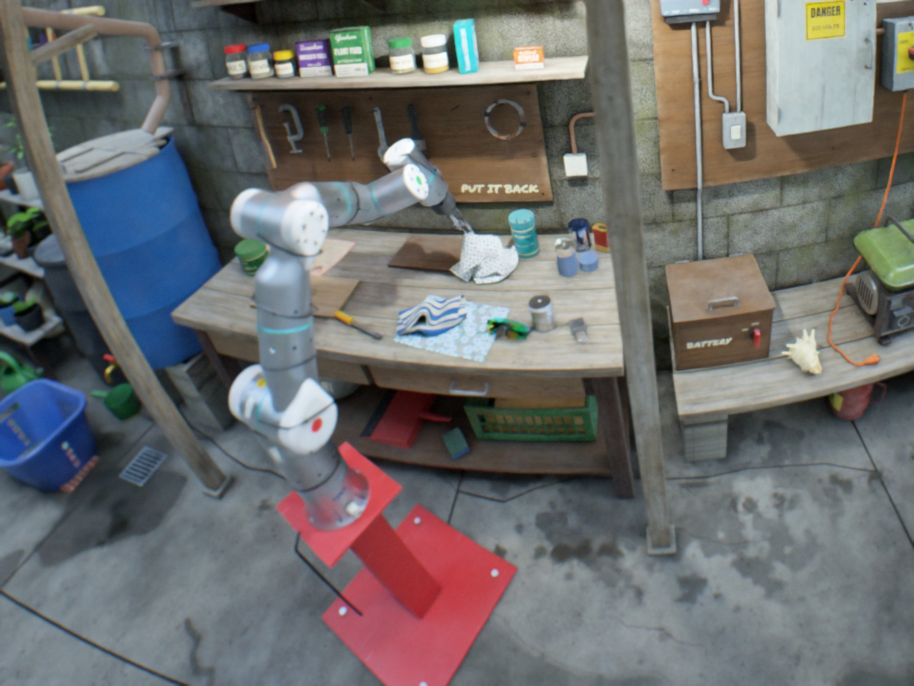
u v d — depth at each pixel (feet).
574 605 2.220
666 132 4.635
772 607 2.096
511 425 3.526
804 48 4.210
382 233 4.724
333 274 3.854
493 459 3.324
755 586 2.304
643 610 2.177
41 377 2.619
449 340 3.142
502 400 3.984
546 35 4.578
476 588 2.282
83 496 1.911
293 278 1.911
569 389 3.027
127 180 3.235
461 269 3.930
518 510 3.159
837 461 3.463
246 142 4.563
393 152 3.532
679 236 4.926
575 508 3.219
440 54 4.148
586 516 3.128
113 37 4.288
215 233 4.699
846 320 4.349
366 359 2.852
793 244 5.024
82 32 2.723
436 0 4.482
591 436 3.578
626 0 4.573
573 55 4.614
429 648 1.716
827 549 2.526
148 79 4.391
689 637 1.929
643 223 4.883
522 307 3.624
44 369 2.904
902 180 5.002
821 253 5.068
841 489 3.121
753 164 4.729
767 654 1.728
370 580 2.173
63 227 2.122
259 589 1.822
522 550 2.721
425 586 2.097
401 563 2.001
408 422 3.644
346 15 4.450
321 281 3.660
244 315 3.007
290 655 1.414
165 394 2.523
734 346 3.963
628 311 2.293
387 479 2.130
